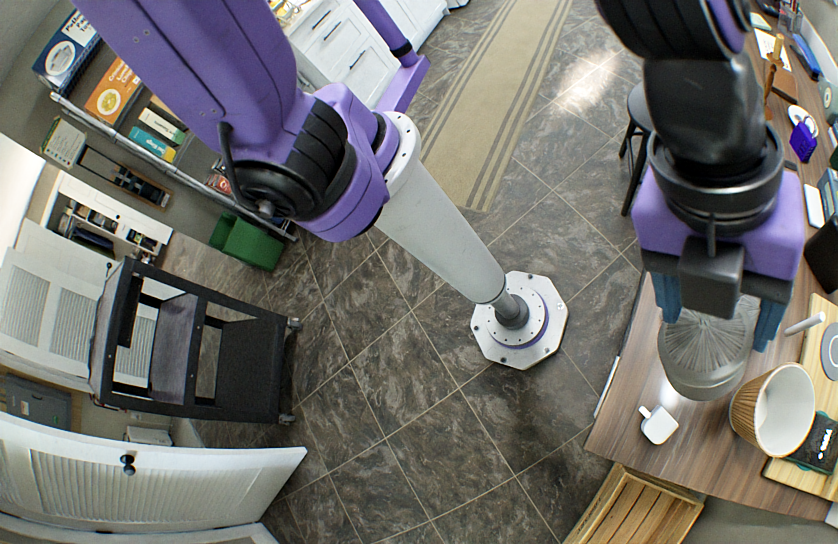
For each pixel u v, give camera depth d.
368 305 1.587
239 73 0.115
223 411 1.181
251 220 2.103
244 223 1.797
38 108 0.602
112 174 1.203
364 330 1.551
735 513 0.392
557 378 1.087
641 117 0.761
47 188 1.927
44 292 1.223
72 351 1.400
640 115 0.765
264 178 0.184
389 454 1.286
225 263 2.503
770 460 0.207
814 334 0.213
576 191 1.266
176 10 0.070
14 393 0.842
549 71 1.536
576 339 1.098
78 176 1.017
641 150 0.842
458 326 1.334
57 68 0.500
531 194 1.363
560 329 1.094
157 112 1.169
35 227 1.256
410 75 0.455
